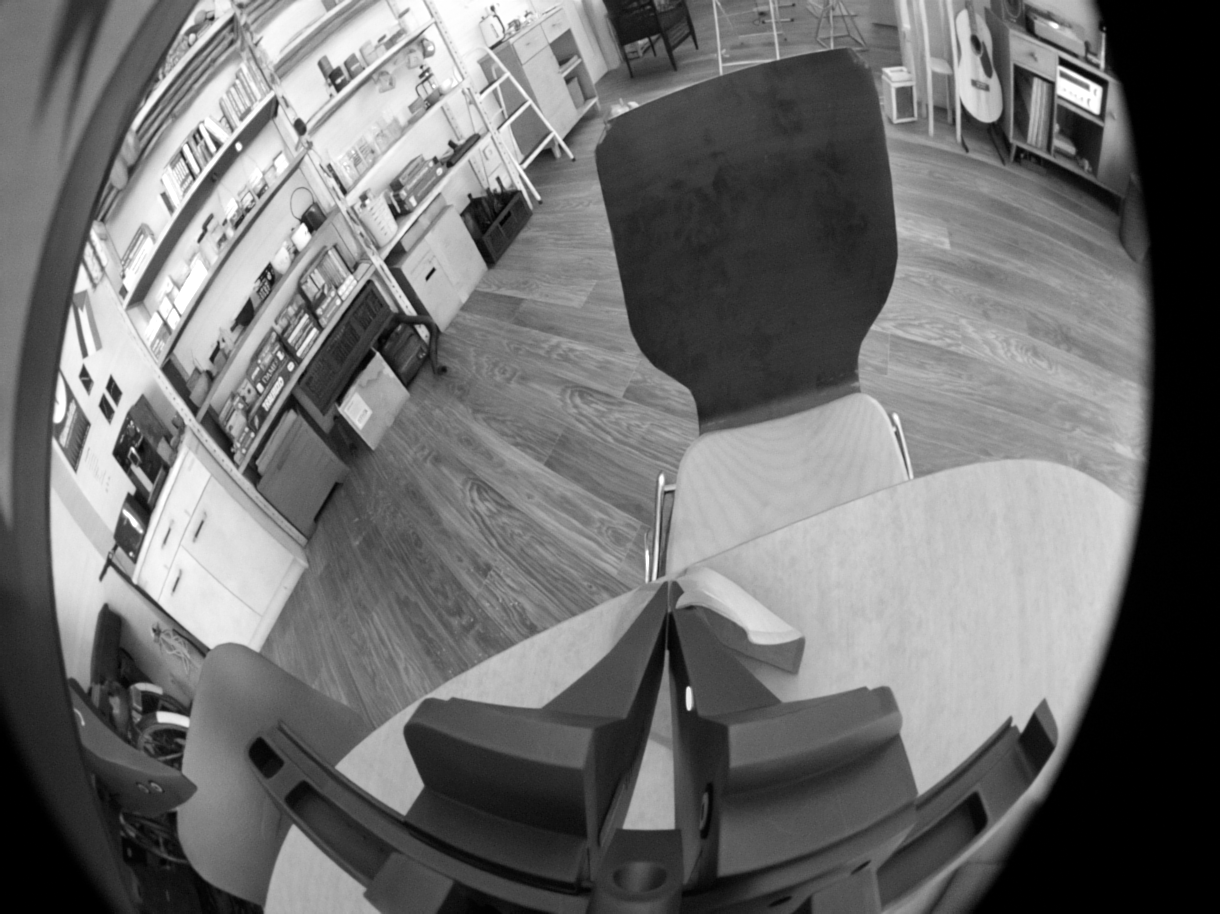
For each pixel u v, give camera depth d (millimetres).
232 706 268
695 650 68
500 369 1768
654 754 163
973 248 673
